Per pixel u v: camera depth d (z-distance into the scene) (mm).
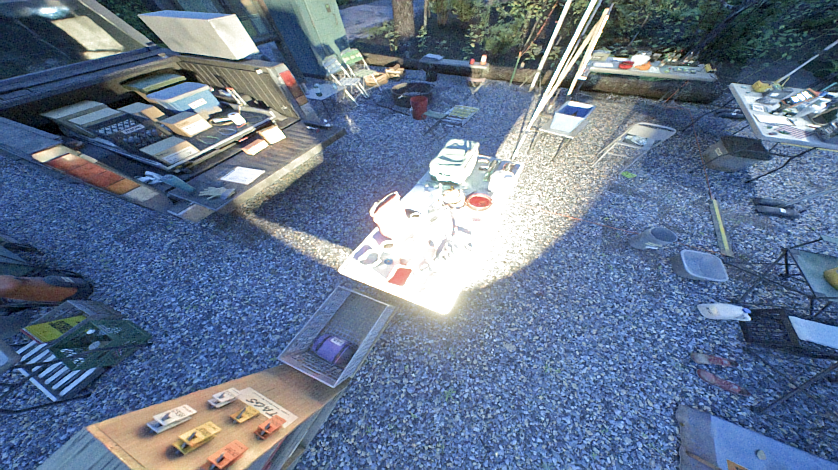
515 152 2961
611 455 1302
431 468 1288
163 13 1875
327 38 4471
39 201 2752
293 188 2800
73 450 533
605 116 3749
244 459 640
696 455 1255
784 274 1935
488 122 3718
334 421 1422
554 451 1317
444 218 1553
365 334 1475
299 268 2103
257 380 1045
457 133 3517
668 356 1599
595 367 1568
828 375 1513
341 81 3867
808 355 1501
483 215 1562
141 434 595
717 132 3368
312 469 1291
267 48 6745
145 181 1705
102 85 1956
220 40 1796
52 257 2241
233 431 718
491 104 4120
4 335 1738
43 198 2786
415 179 2855
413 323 1778
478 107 4061
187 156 1786
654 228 2025
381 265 1336
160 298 1949
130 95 2110
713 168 2825
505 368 1574
